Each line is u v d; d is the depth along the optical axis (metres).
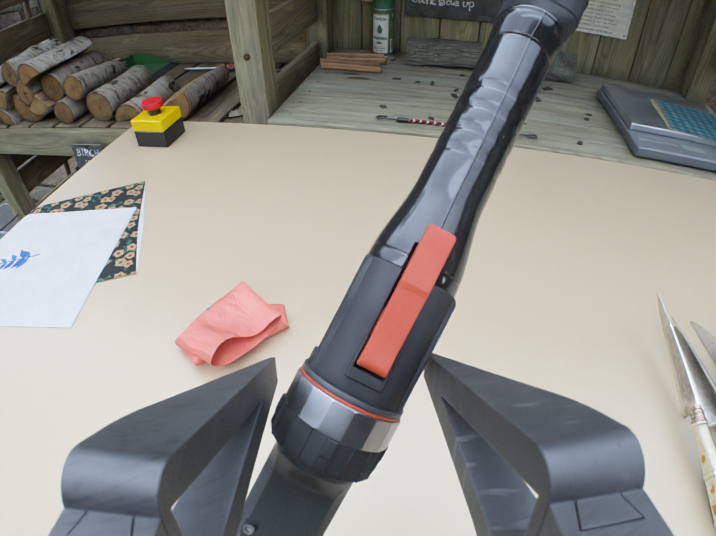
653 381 0.389
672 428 0.350
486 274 0.503
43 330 0.444
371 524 0.308
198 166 0.697
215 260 0.526
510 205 0.605
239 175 0.671
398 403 0.127
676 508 0.297
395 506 0.318
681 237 0.554
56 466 0.332
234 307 0.436
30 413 0.368
